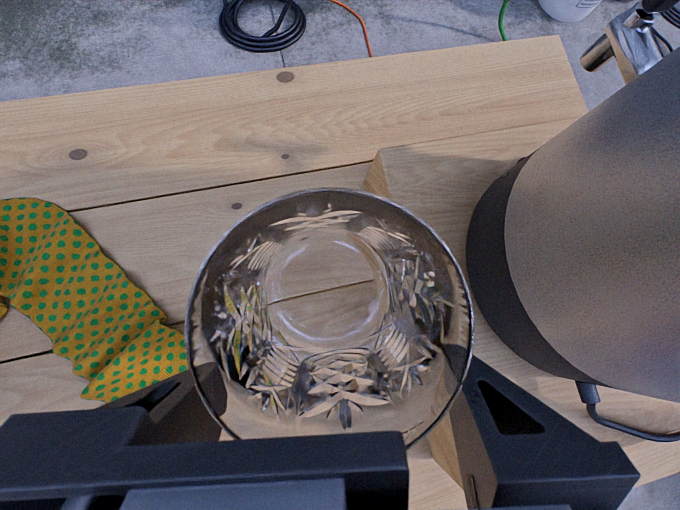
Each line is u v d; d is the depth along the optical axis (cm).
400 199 33.1
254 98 42.7
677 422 31.9
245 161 41.1
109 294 35.2
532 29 148.1
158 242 38.2
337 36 136.9
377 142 43.4
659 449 39.8
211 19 132.2
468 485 10.3
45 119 39.4
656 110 15.3
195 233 38.8
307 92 43.7
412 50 139.4
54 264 35.4
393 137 43.8
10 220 36.4
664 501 115.9
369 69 45.3
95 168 39.0
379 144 43.4
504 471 8.2
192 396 9.9
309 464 6.3
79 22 126.1
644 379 19.3
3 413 33.5
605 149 17.6
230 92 42.5
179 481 6.3
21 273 35.3
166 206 39.0
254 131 41.9
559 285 20.6
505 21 147.3
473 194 34.0
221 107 42.0
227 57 129.9
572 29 150.4
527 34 147.3
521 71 47.9
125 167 39.4
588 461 8.2
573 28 150.6
